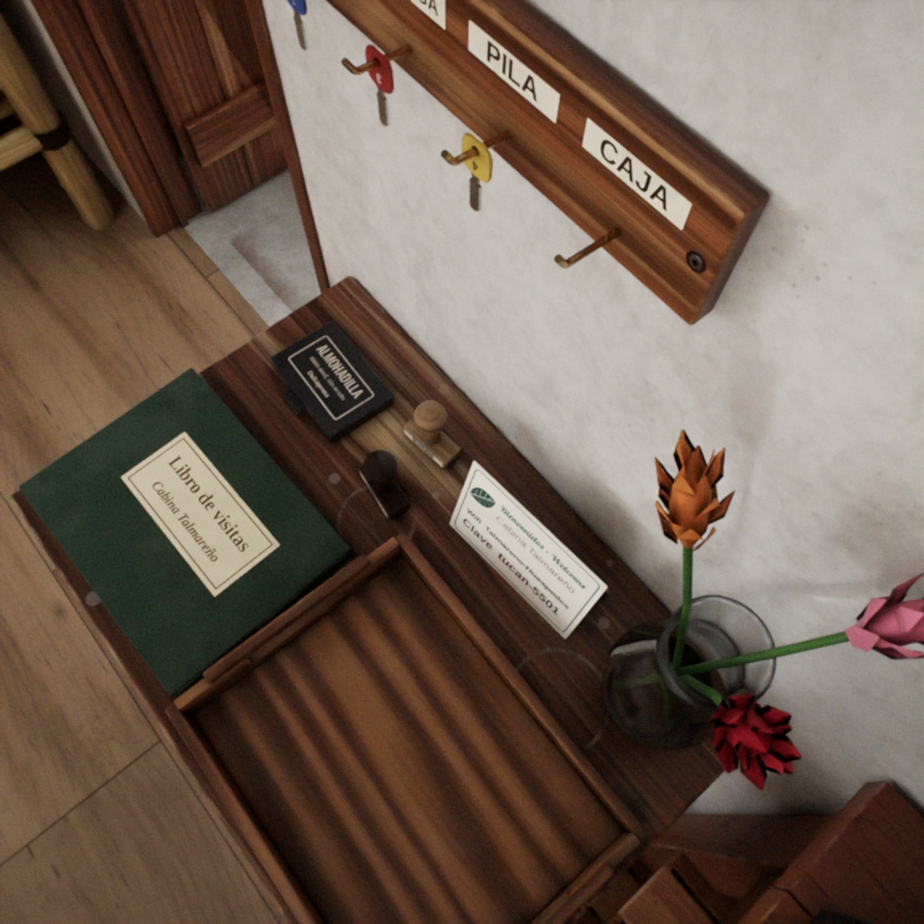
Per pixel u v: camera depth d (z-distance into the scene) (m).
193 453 0.743
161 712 0.669
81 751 1.405
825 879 0.535
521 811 0.634
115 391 1.699
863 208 0.303
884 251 0.307
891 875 0.536
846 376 0.364
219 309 1.786
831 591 0.484
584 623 0.704
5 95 1.613
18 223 1.878
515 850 0.623
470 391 0.784
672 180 0.349
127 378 1.712
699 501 0.392
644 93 0.357
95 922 1.299
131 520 0.715
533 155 0.421
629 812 0.609
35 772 1.390
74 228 1.874
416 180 0.595
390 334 0.824
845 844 0.544
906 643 0.395
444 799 0.637
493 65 0.400
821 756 0.644
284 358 0.791
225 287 1.811
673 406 0.499
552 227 0.485
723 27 0.304
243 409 0.787
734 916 0.666
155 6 1.432
